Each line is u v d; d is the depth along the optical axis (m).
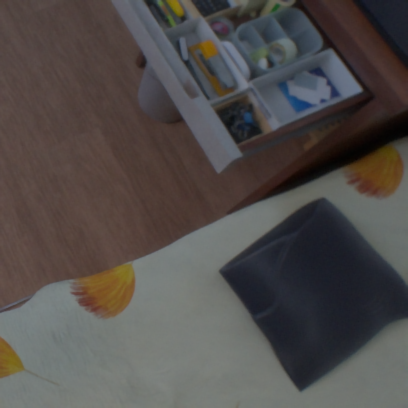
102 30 1.853
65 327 0.985
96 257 1.586
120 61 1.810
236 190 1.649
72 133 1.723
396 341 0.970
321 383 0.948
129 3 1.074
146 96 1.664
